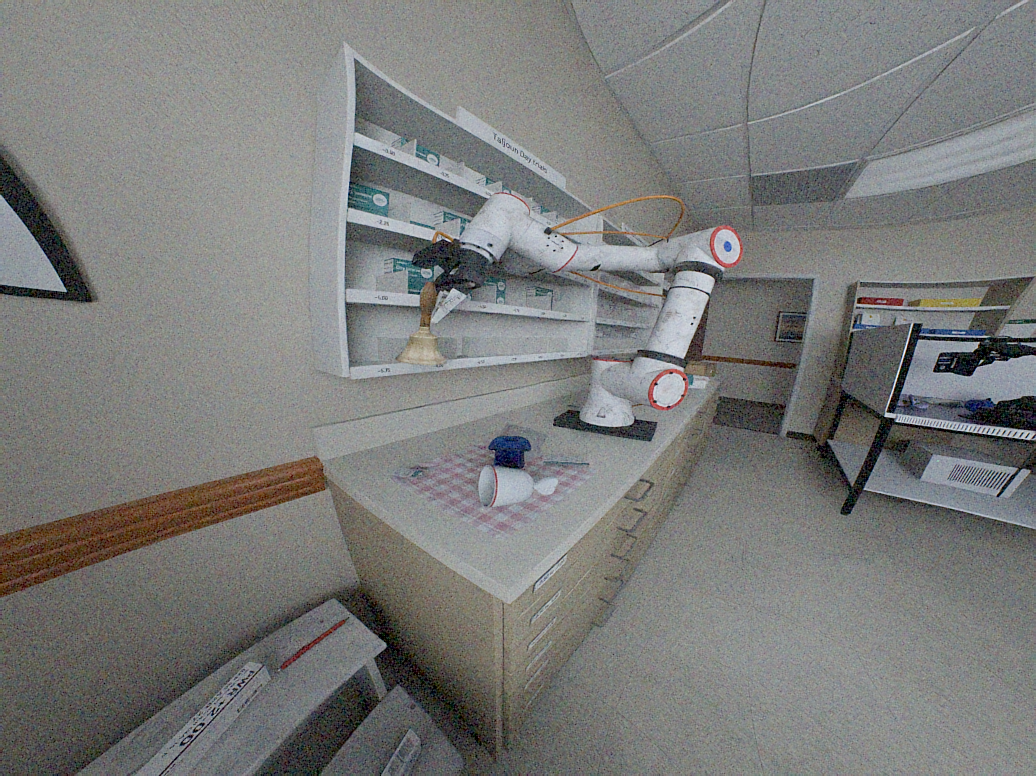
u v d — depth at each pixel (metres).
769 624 0.868
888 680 0.708
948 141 1.245
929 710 0.668
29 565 0.295
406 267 0.587
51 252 0.270
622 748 0.565
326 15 0.399
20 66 0.263
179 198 0.330
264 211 0.411
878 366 1.554
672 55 0.917
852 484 1.536
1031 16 0.887
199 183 0.340
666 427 0.891
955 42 0.910
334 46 0.411
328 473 0.549
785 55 0.905
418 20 0.495
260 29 0.354
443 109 0.587
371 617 0.730
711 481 2.048
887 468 1.728
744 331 4.378
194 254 0.359
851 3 0.804
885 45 0.895
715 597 1.020
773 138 1.299
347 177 0.389
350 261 0.540
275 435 0.509
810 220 2.260
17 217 0.259
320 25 0.396
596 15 0.813
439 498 0.469
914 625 0.850
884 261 2.213
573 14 0.817
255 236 0.414
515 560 0.339
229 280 0.404
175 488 0.388
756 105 1.102
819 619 0.870
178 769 0.314
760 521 1.536
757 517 1.577
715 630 0.865
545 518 0.430
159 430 0.367
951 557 1.146
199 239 0.358
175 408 0.380
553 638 0.524
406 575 0.473
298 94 0.391
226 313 0.413
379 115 0.455
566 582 0.481
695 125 1.285
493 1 0.608
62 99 0.273
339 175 0.388
